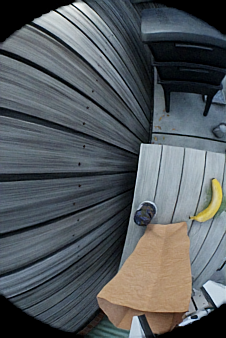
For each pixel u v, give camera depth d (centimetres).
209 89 41.4
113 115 42.1
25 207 17.0
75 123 26.5
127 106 53.1
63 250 26.3
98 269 48.2
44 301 14.0
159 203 41.0
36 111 16.6
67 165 26.6
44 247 20.4
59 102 20.7
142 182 44.2
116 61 35.7
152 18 17.3
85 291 36.9
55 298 18.8
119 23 27.0
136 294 11.6
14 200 14.8
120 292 12.1
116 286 13.5
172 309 5.9
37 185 19.6
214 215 30.9
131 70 49.9
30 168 17.9
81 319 30.1
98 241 44.5
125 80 45.7
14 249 12.9
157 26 17.6
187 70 33.3
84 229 35.1
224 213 28.6
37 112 16.9
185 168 36.9
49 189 22.4
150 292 12.1
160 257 22.6
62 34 12.0
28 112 15.2
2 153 12.3
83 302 34.6
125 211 70.3
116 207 56.9
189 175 36.2
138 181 44.9
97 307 54.8
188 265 14.7
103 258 51.6
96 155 36.7
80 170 31.1
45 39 9.7
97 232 42.9
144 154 43.9
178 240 25.7
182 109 83.3
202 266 29.1
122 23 28.9
